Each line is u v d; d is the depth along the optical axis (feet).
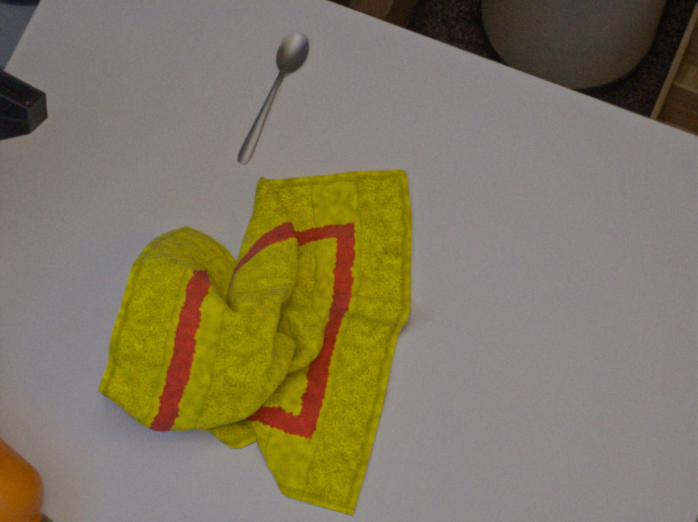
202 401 4.768
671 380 5.056
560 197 5.244
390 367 5.055
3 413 5.017
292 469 4.933
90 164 5.275
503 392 5.043
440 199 5.241
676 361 5.075
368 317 5.015
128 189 5.248
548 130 5.317
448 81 5.370
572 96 5.355
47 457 4.974
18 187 5.249
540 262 5.175
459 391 5.043
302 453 4.943
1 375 5.054
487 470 4.966
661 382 5.054
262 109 5.306
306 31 5.425
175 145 5.296
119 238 5.196
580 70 7.653
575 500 4.938
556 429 5.007
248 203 5.234
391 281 5.140
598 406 5.030
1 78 4.049
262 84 5.365
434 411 5.023
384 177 5.249
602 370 5.066
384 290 5.130
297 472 4.934
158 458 4.975
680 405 5.031
